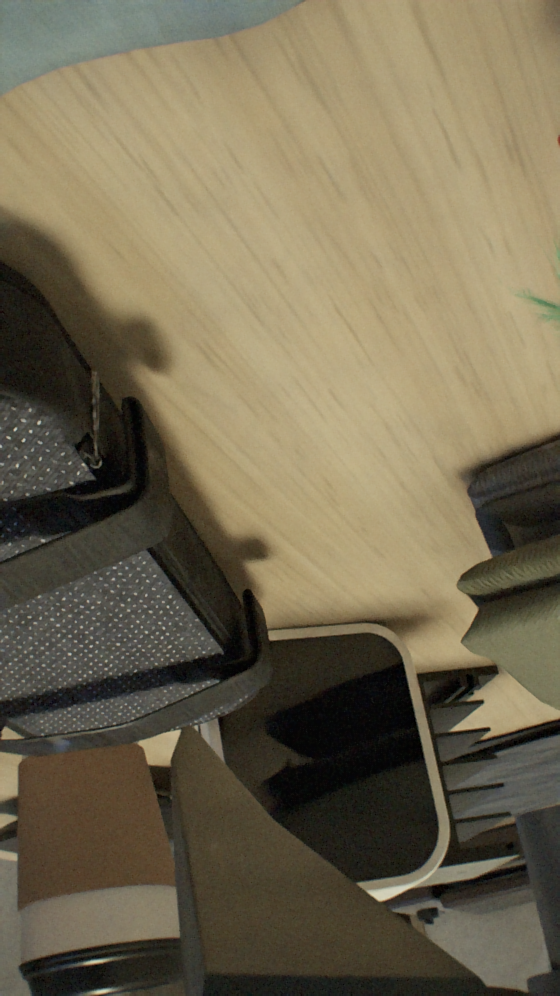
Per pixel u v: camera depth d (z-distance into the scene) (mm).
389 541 397
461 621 484
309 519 370
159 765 604
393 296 271
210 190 229
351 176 232
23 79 191
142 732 367
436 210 246
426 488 365
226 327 271
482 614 345
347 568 411
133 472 250
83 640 331
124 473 266
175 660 359
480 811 819
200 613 336
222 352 279
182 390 291
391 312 277
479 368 306
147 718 357
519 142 231
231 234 242
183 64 199
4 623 311
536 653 373
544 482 353
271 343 280
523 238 260
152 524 259
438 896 2375
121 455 267
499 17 201
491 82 215
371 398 310
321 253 252
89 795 469
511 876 2326
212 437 314
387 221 246
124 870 457
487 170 237
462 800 533
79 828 462
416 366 300
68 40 184
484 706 612
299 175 229
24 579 256
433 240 255
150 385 286
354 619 459
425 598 452
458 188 241
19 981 2963
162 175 222
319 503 361
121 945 441
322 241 249
